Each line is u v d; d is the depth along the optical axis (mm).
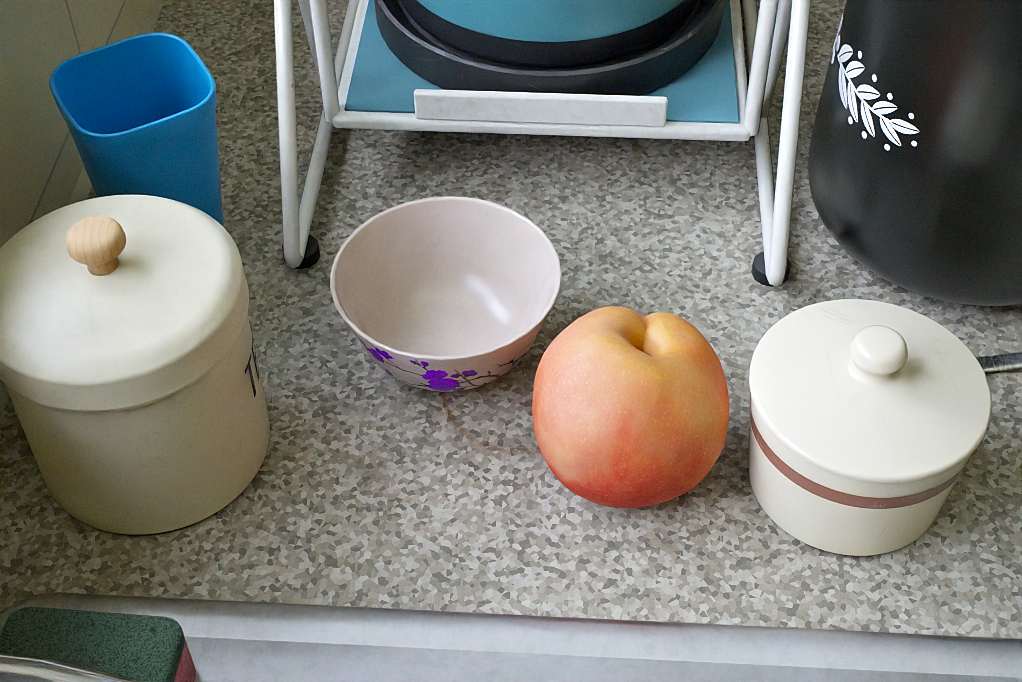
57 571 565
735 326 653
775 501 563
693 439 541
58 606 549
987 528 576
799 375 544
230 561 568
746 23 792
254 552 571
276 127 753
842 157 635
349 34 786
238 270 539
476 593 557
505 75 672
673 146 740
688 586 558
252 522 580
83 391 506
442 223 644
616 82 678
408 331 640
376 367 637
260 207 711
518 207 709
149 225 547
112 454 536
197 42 806
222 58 795
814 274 675
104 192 628
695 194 715
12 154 633
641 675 529
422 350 633
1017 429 610
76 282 523
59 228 547
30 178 655
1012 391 625
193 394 531
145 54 646
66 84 630
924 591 556
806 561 566
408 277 650
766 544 571
